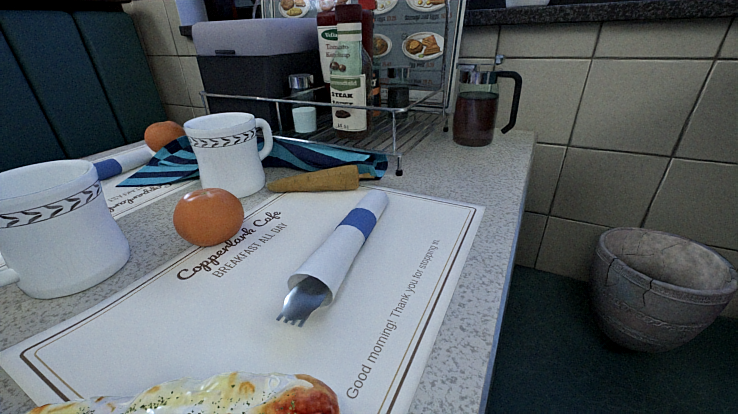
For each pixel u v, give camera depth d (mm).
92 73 910
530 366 514
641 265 536
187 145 593
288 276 285
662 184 587
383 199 366
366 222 317
